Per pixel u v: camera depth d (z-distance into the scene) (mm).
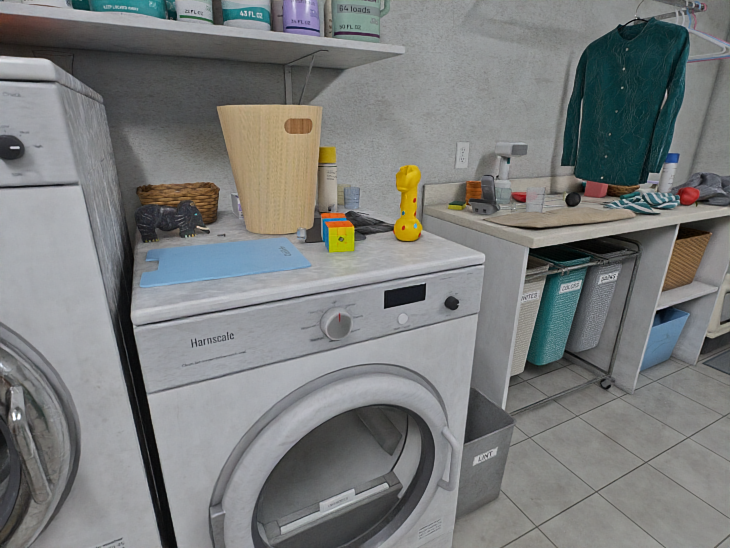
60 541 655
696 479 1537
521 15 1750
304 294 719
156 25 870
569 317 1801
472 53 1697
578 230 1399
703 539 1312
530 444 1698
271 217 1005
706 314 2183
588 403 1954
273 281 721
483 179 1567
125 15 841
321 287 729
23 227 511
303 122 1114
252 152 937
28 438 505
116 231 850
